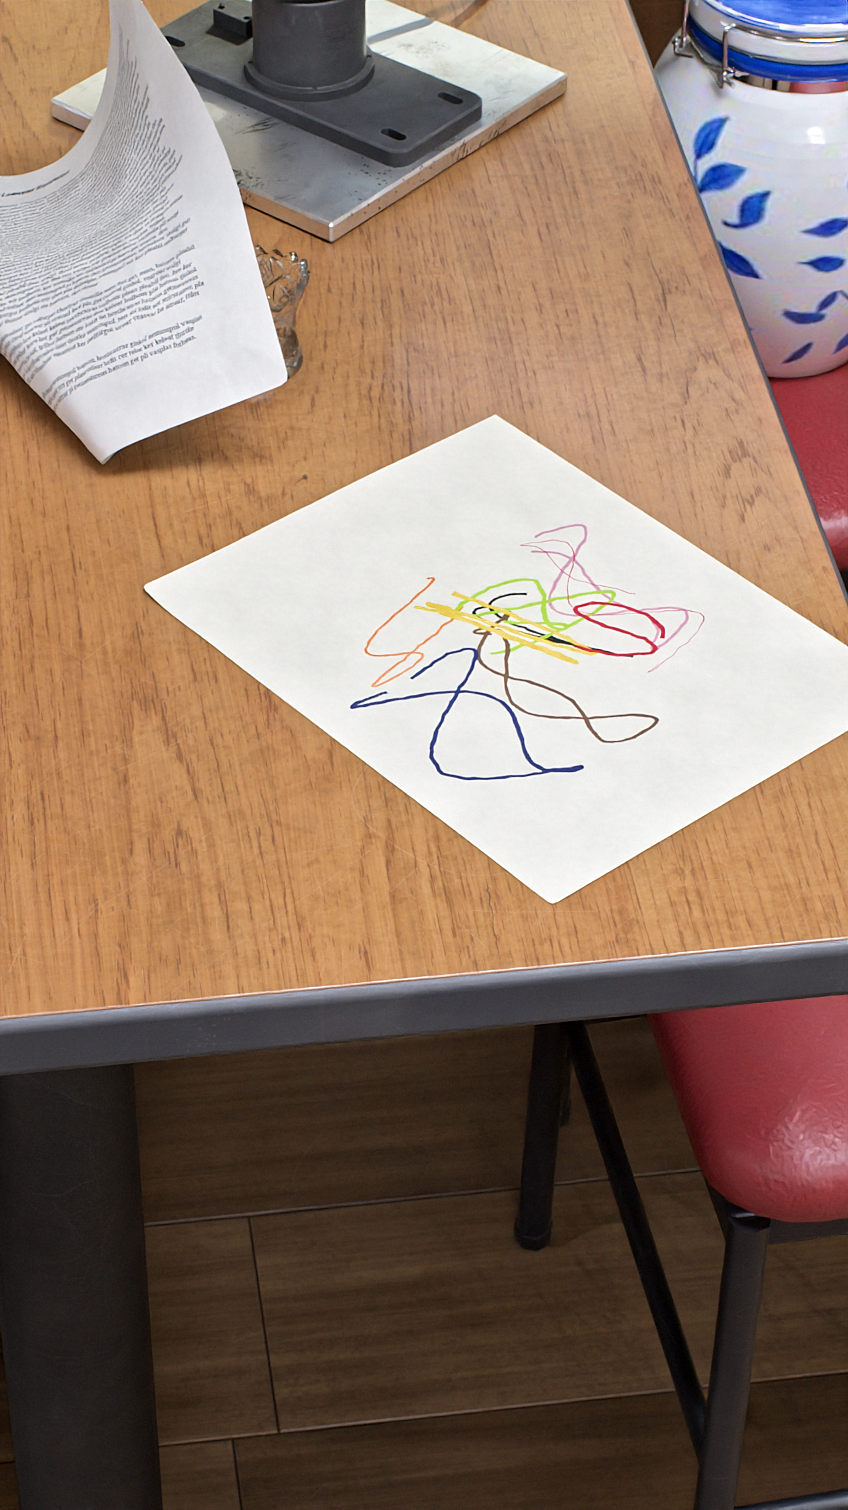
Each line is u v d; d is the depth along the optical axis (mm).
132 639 1676
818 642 1674
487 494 1759
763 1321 2341
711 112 2158
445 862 1561
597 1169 2441
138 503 1754
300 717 1634
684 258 1918
